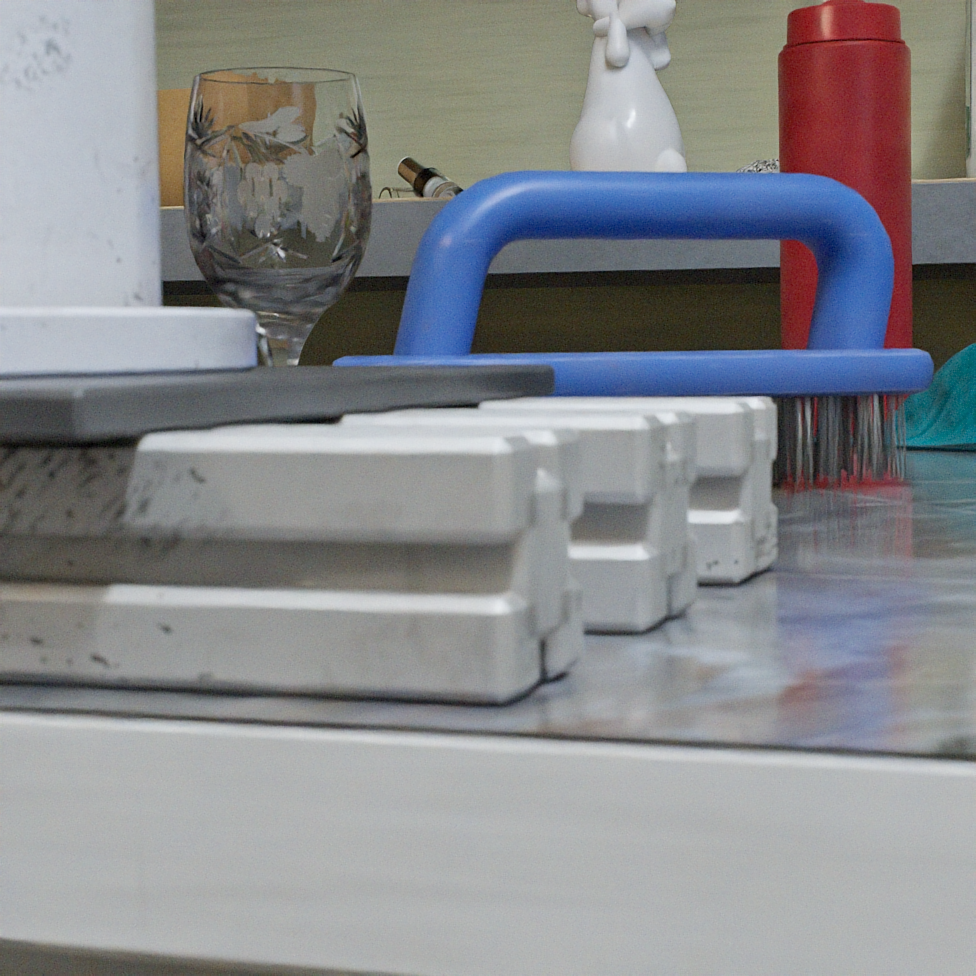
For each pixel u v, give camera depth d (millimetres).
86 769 246
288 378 295
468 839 231
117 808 245
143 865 244
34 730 247
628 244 1125
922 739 221
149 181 347
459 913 232
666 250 1119
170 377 306
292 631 249
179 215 1210
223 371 337
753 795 220
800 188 575
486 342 1519
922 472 644
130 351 314
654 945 225
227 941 241
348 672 247
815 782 218
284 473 248
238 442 250
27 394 242
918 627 305
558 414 309
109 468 255
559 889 228
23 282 319
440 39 1515
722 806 221
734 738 223
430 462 242
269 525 249
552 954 229
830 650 284
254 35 1561
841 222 578
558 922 228
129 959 257
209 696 253
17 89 316
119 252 335
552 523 255
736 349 1460
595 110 1244
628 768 224
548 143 1494
